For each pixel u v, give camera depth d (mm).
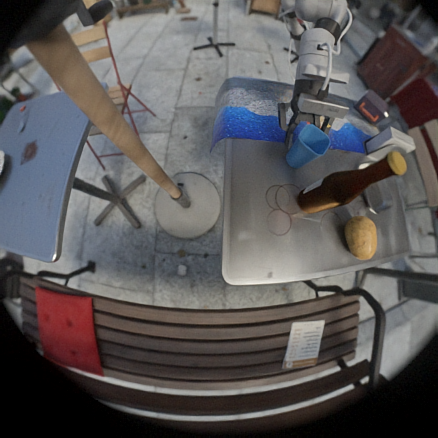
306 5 198
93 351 333
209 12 2251
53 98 401
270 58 1732
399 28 1036
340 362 397
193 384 359
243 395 310
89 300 409
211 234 986
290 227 323
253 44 1837
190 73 1496
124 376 335
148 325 427
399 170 131
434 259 997
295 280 285
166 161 1130
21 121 345
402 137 322
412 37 962
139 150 314
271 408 259
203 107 1333
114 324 408
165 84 1414
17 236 240
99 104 177
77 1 82
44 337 293
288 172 367
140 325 423
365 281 924
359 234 267
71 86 131
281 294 882
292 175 365
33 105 387
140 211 992
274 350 433
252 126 401
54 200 289
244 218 322
